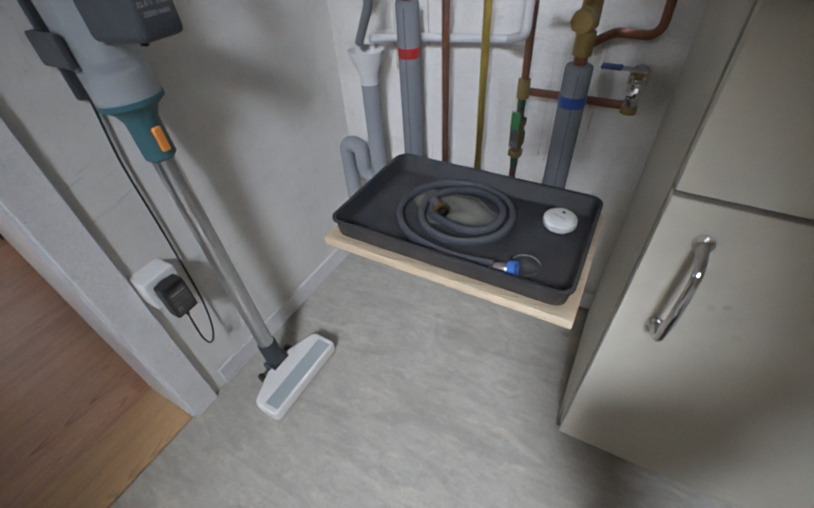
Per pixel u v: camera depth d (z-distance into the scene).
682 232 0.389
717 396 0.498
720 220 0.364
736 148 0.323
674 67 0.644
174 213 0.701
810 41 0.263
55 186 0.531
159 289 0.651
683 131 0.413
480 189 0.822
